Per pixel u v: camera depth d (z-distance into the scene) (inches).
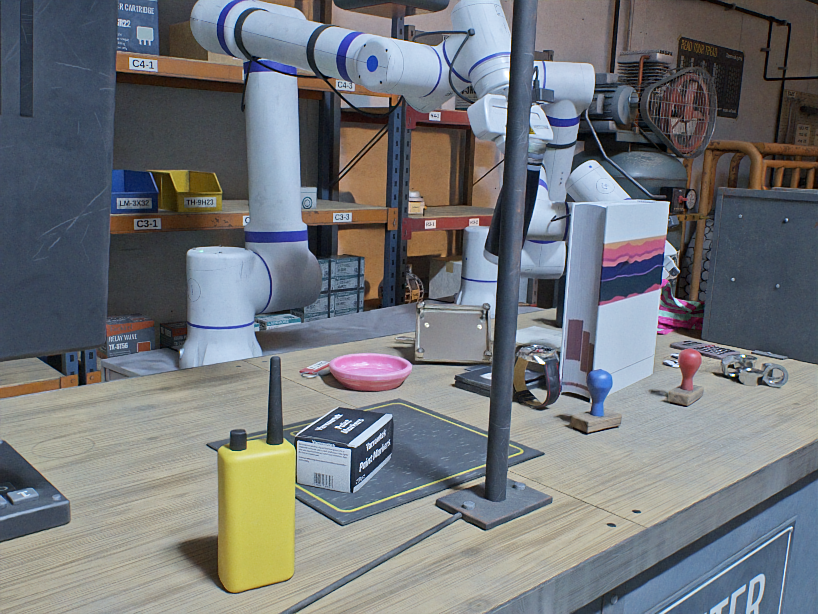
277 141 76.70
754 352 58.46
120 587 24.87
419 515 30.58
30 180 22.34
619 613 32.25
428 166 150.58
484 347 52.74
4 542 27.33
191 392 44.50
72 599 24.12
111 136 23.47
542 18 165.08
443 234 156.24
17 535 27.56
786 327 57.41
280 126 76.62
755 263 58.61
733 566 39.04
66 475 32.94
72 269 23.99
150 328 99.45
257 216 78.02
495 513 30.28
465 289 107.92
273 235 77.35
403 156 119.75
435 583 25.81
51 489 29.39
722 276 60.57
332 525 29.50
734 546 39.05
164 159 115.64
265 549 24.86
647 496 33.10
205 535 28.37
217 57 100.21
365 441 32.43
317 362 51.10
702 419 43.27
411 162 147.56
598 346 44.86
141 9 92.61
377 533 29.02
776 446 39.56
